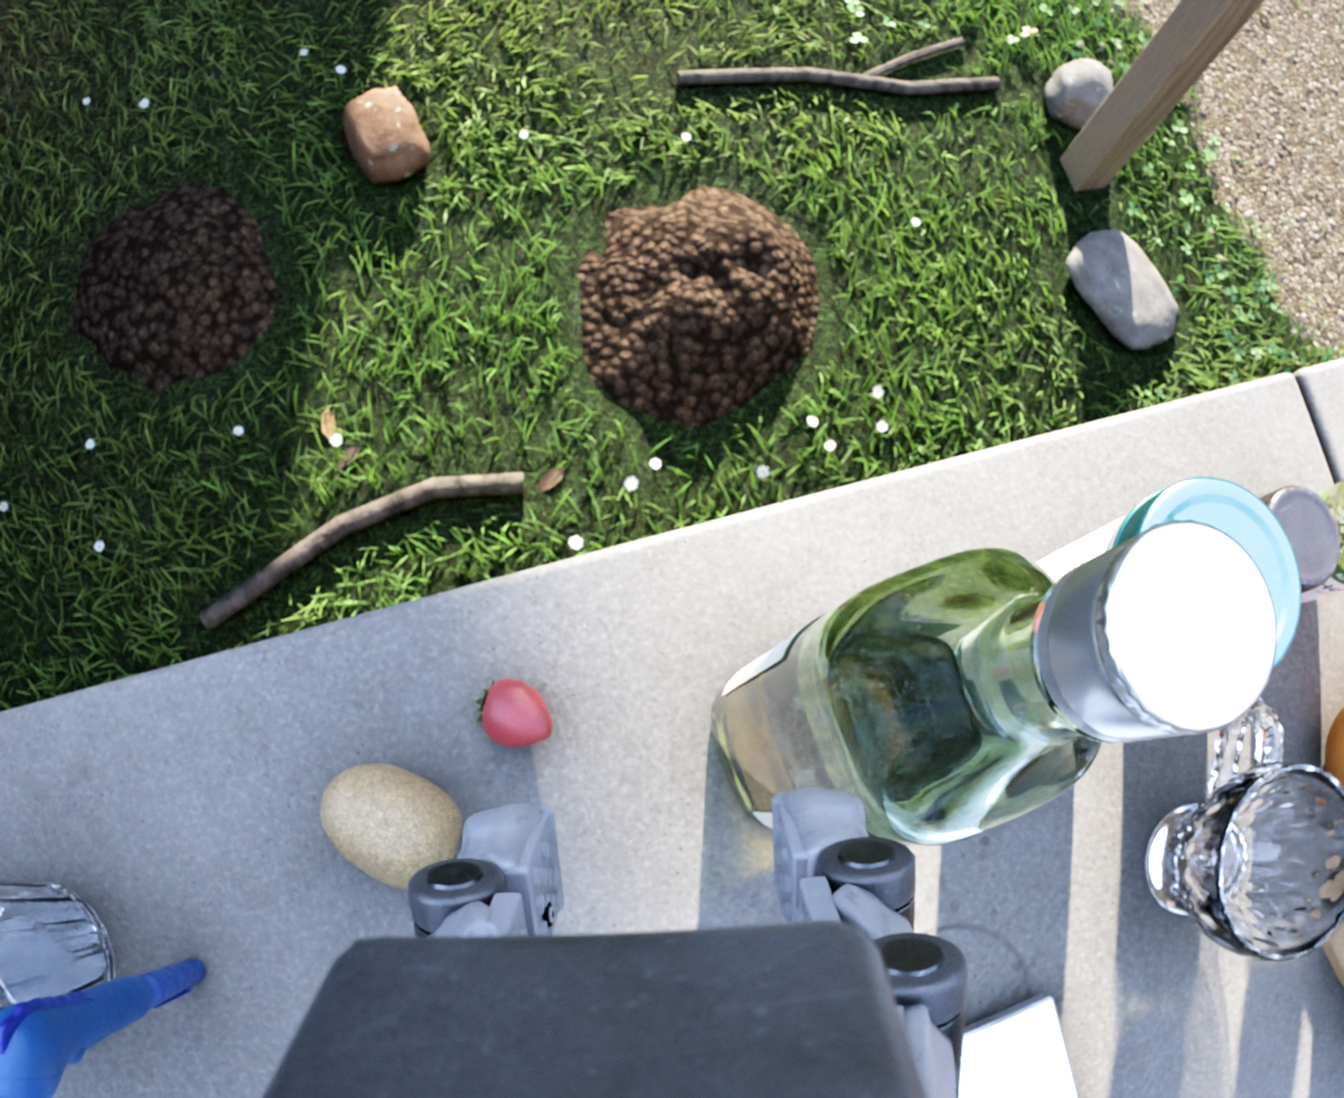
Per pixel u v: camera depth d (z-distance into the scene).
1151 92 1.237
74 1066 0.346
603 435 1.325
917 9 1.532
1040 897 0.404
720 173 1.423
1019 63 1.532
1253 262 1.496
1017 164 1.487
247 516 1.254
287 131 1.368
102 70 1.361
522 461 1.307
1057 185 1.488
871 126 1.469
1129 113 1.297
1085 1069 0.391
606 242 1.381
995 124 1.498
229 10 1.376
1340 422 0.470
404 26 1.406
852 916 0.123
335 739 0.388
